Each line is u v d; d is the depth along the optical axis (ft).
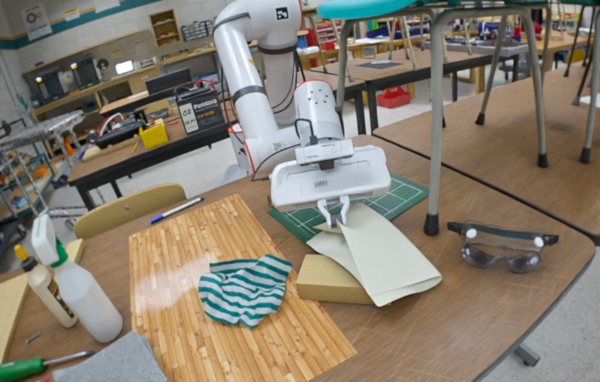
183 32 17.685
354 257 1.475
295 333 1.435
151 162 4.490
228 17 2.431
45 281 1.494
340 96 2.472
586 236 1.544
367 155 1.784
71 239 7.417
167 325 1.582
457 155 2.611
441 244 1.754
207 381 1.270
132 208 2.737
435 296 1.457
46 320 1.700
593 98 1.949
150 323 1.607
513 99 3.625
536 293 1.308
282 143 2.169
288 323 1.492
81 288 1.371
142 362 1.248
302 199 1.744
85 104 16.405
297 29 2.723
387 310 1.452
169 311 1.669
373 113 5.897
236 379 1.264
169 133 4.838
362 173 1.747
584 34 8.172
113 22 16.031
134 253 2.206
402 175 2.490
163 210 2.697
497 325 1.232
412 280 1.443
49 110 16.201
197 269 1.949
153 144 4.383
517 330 1.181
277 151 2.093
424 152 2.761
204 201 2.701
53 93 14.781
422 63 6.223
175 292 1.796
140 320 1.633
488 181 2.192
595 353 2.806
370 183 1.715
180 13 17.546
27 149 13.001
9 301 1.843
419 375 1.137
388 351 1.264
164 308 1.694
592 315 3.224
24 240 7.865
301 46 15.180
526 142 2.596
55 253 1.238
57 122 5.730
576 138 2.493
